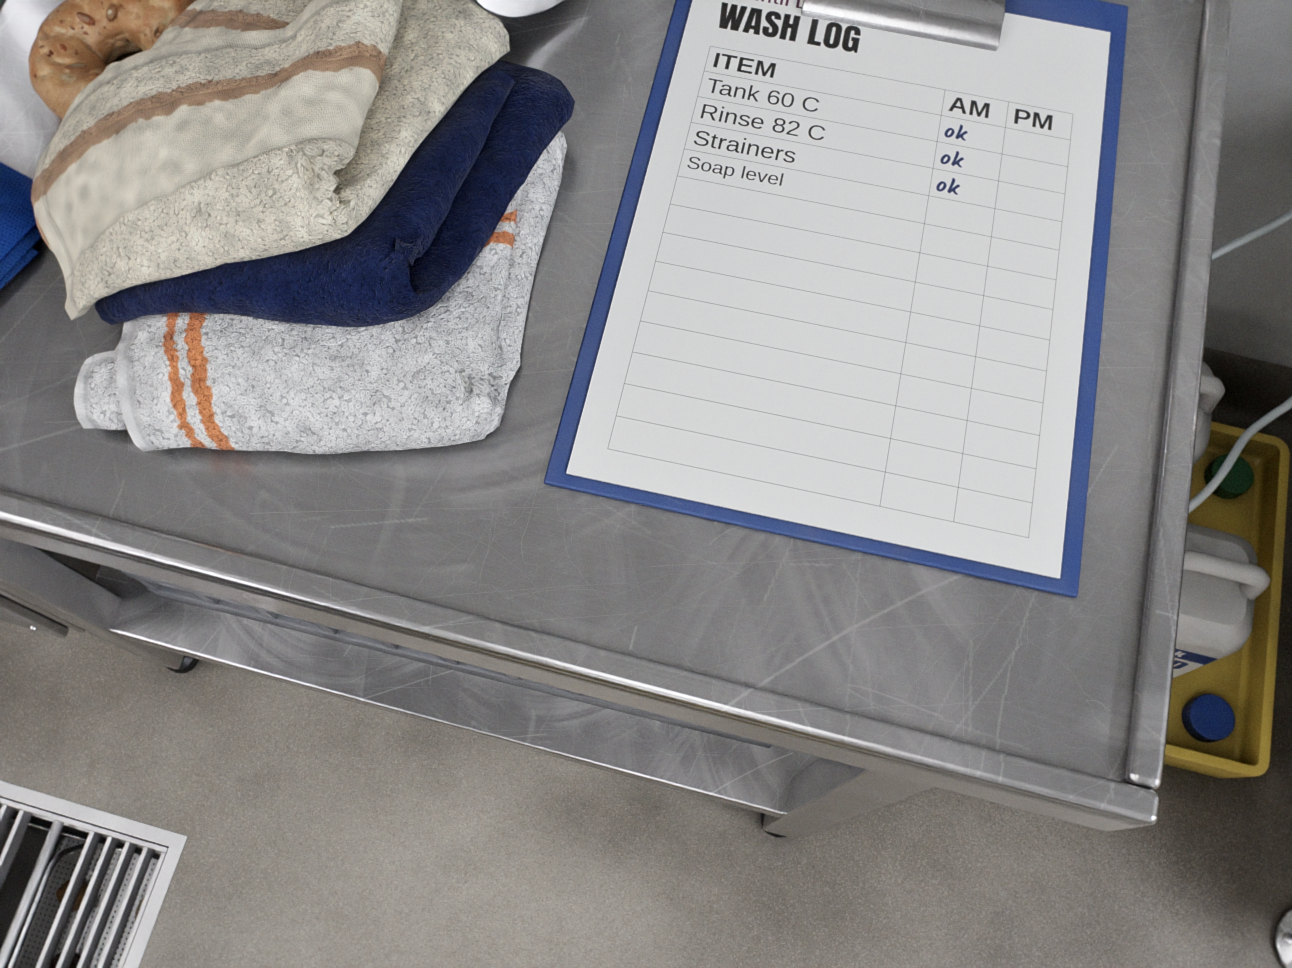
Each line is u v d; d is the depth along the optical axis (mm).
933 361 498
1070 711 449
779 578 468
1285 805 1303
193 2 543
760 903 1265
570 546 472
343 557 470
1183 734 1298
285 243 436
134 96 465
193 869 1275
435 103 475
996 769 433
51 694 1344
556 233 526
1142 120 550
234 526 475
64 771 1312
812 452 483
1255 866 1279
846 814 908
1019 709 449
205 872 1274
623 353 499
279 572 460
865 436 485
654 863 1280
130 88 470
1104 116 547
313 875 1274
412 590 465
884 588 466
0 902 1448
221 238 437
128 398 466
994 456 482
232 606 1112
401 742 1326
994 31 557
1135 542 474
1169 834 1292
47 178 482
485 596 465
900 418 488
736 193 529
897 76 553
